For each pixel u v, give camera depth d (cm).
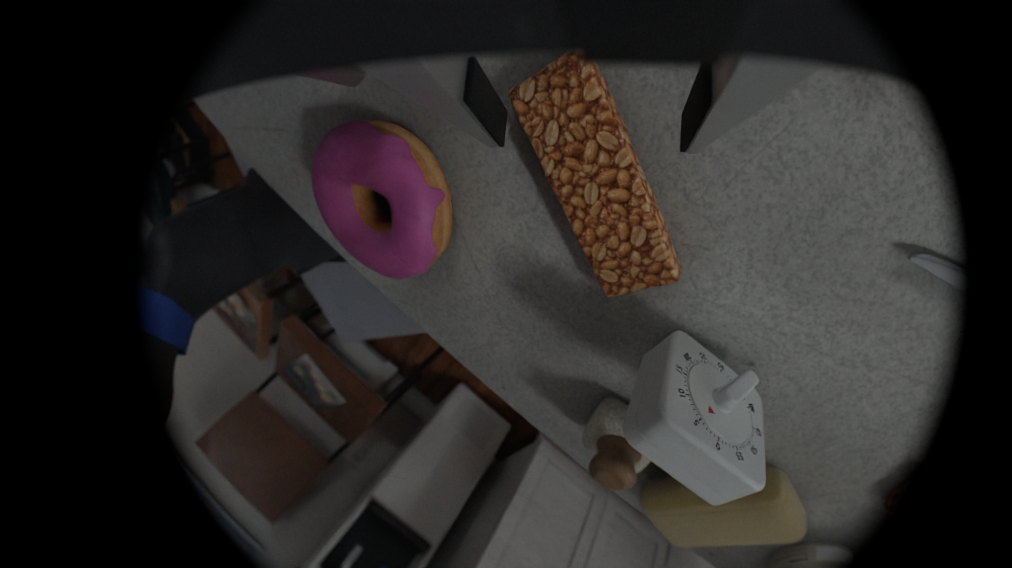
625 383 24.5
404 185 19.3
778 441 21.8
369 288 55.5
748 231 16.8
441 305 28.1
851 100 12.7
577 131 16.3
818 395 19.3
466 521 137.3
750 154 15.3
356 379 112.5
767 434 21.9
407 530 112.0
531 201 20.7
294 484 117.5
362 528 115.2
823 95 13.1
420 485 124.6
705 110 8.5
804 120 13.8
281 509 111.4
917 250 14.0
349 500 137.2
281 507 111.7
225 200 35.8
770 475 21.8
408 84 8.1
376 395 113.4
